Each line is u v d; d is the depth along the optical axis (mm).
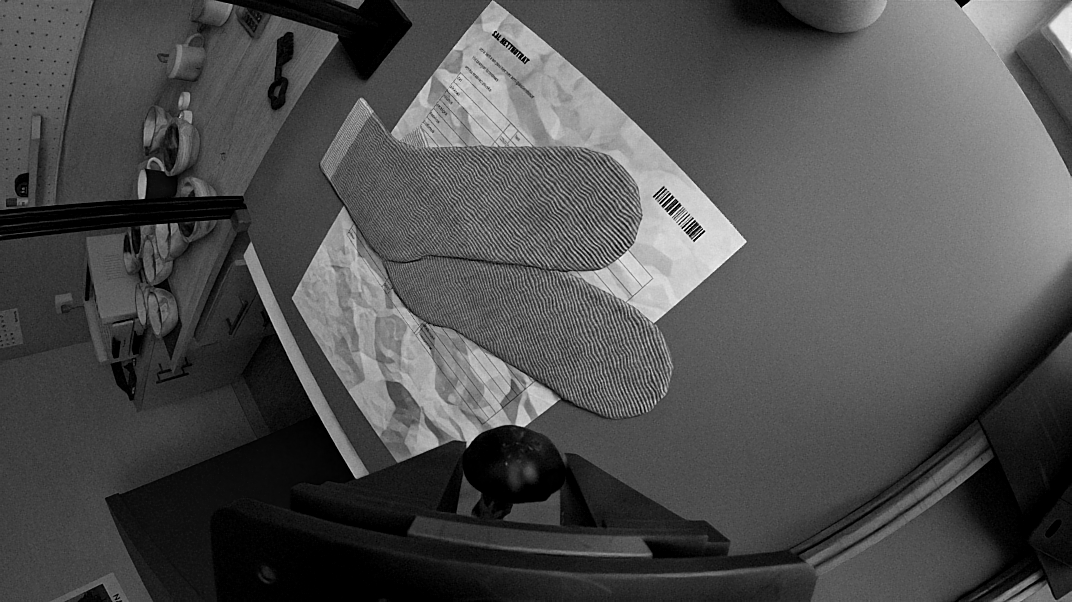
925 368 198
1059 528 127
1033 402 145
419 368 358
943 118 173
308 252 404
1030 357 161
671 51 240
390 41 317
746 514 258
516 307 307
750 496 256
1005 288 168
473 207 309
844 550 213
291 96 662
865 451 219
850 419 223
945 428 193
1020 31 210
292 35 643
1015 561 163
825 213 217
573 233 281
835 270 219
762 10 210
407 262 343
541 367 305
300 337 429
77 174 933
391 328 366
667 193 255
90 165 955
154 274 932
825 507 233
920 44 170
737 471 258
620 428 290
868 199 204
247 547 56
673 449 276
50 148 766
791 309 233
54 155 794
